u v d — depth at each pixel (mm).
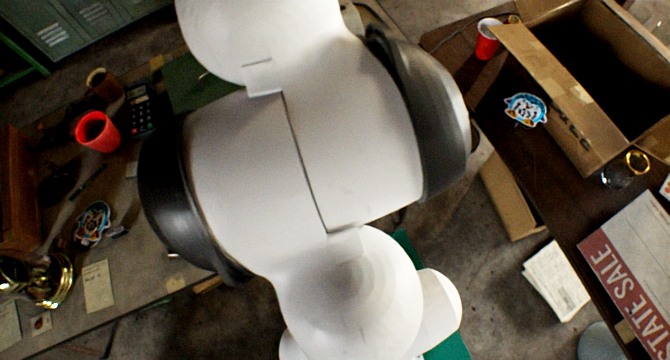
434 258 1512
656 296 689
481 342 1357
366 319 199
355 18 1019
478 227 1548
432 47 1038
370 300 202
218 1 166
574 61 855
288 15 176
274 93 198
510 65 919
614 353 1067
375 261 214
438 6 2092
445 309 426
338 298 202
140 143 985
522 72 887
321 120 189
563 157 868
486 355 1334
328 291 205
